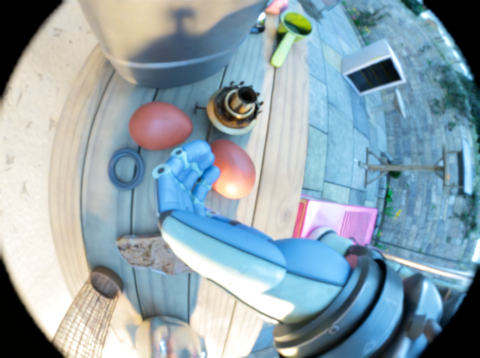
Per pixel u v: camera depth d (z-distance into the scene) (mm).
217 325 223
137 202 178
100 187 156
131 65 112
